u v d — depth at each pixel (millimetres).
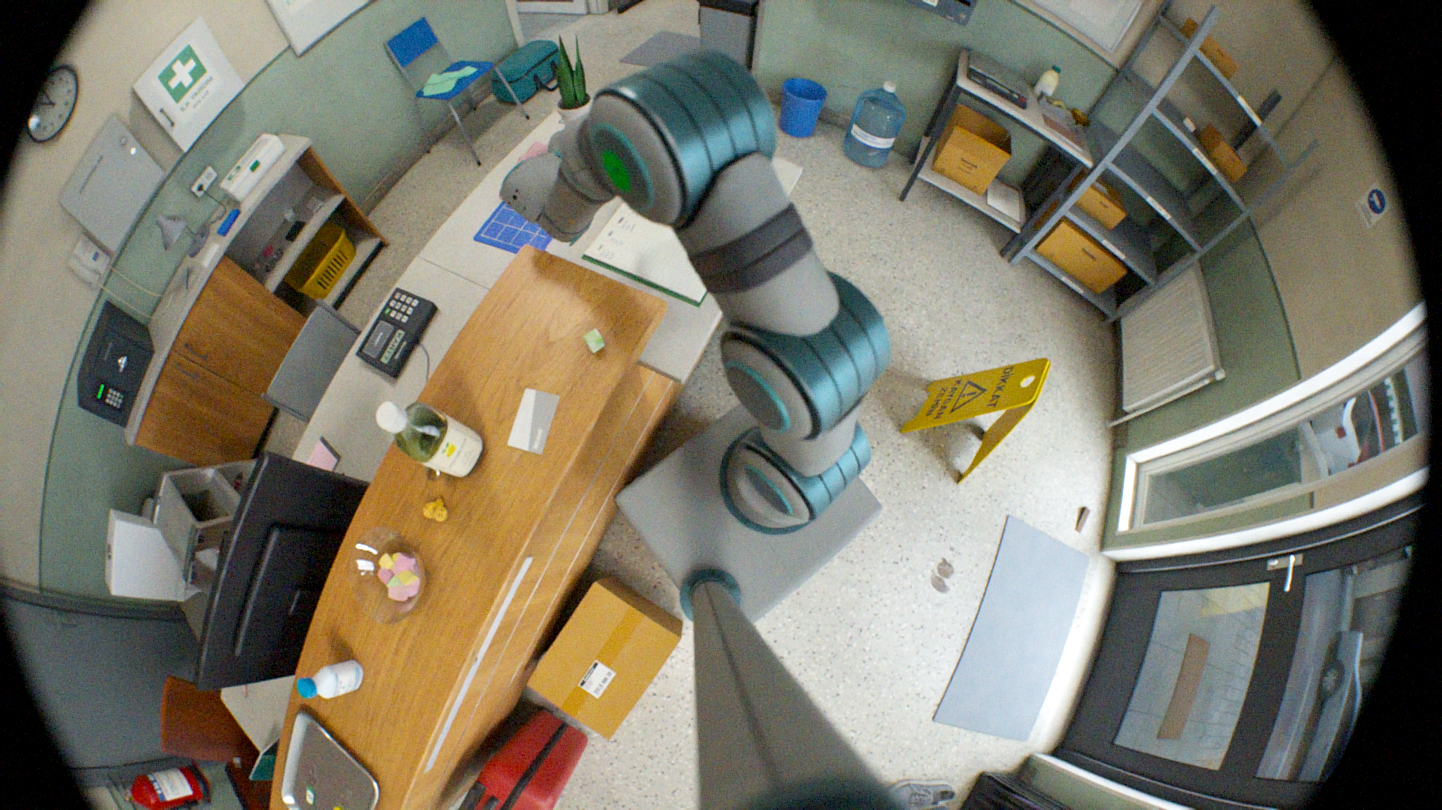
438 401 582
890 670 1328
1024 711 1224
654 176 224
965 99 1640
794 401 283
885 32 1540
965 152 1638
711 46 2107
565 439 569
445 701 445
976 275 1888
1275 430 642
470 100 2164
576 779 1175
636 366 918
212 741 560
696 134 210
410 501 533
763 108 223
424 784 615
